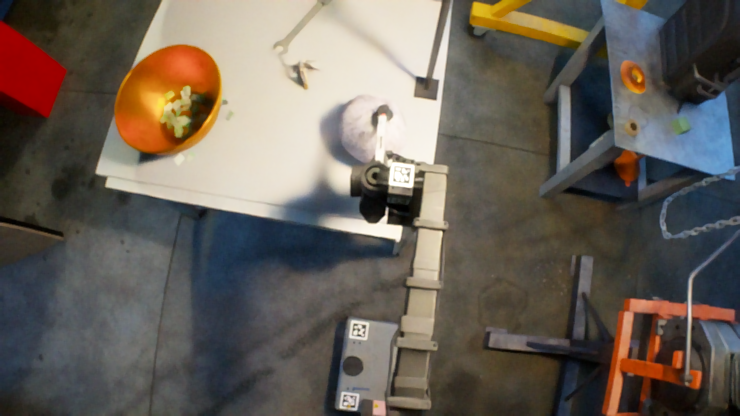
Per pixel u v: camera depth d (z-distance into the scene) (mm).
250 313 1614
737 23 770
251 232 1684
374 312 1621
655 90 1081
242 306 1619
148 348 1569
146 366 1551
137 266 1646
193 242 1672
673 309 906
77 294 1609
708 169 1028
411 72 1061
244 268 1652
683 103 1005
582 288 1571
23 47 1558
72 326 1575
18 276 1618
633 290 1637
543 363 1574
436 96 1034
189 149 1013
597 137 1577
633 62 1067
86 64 1876
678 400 715
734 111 1852
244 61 1068
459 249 1676
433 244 568
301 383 1556
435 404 1541
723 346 690
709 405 663
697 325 752
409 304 549
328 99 1043
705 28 848
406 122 1030
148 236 1675
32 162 1751
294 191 990
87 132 1785
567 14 1946
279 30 1090
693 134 1052
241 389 1545
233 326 1601
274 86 1051
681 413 728
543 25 1693
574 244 1682
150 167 1002
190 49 941
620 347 887
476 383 1559
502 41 1893
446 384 1559
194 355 1570
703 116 1068
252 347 1584
